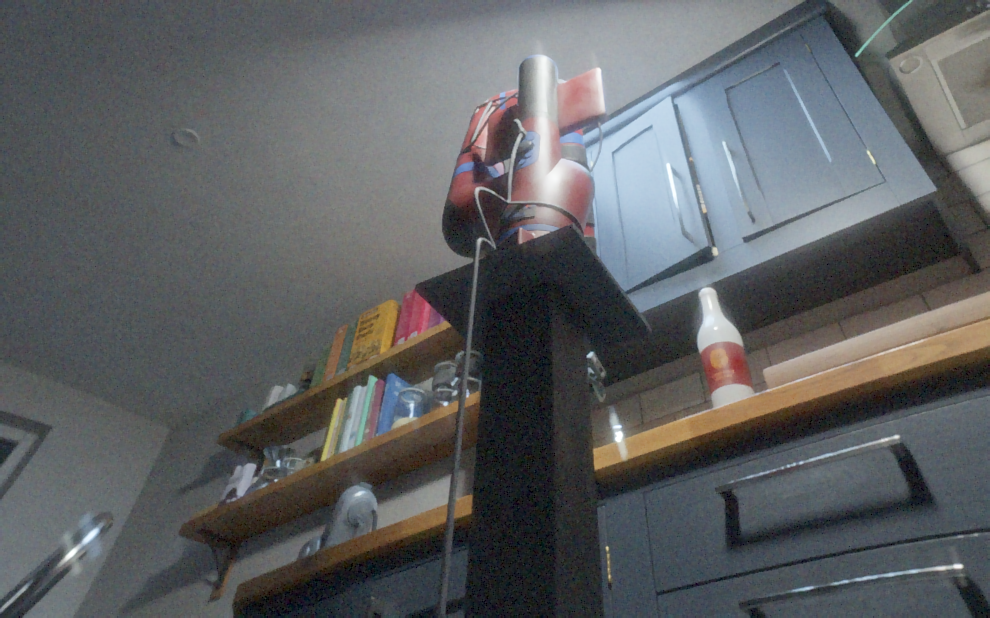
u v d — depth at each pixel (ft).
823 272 5.932
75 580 11.054
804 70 6.625
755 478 3.455
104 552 11.418
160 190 9.016
